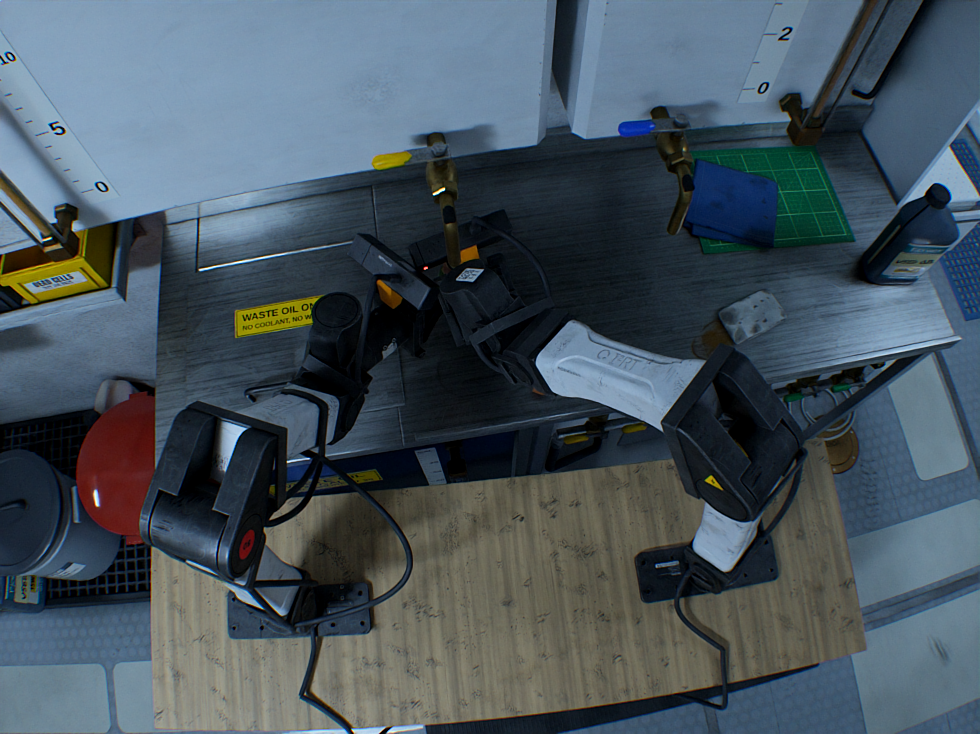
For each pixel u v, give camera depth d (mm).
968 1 842
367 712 820
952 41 905
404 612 871
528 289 1072
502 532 910
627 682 830
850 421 1867
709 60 619
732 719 1563
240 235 1124
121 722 1563
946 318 1045
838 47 613
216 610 870
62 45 461
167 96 545
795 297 1062
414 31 540
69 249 623
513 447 1249
